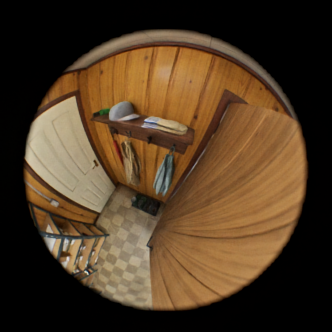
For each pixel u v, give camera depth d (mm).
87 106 514
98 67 204
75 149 616
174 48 134
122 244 1134
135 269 836
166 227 577
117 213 1510
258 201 69
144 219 1570
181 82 313
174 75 288
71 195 656
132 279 646
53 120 214
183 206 471
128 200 1749
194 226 220
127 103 403
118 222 1399
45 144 214
